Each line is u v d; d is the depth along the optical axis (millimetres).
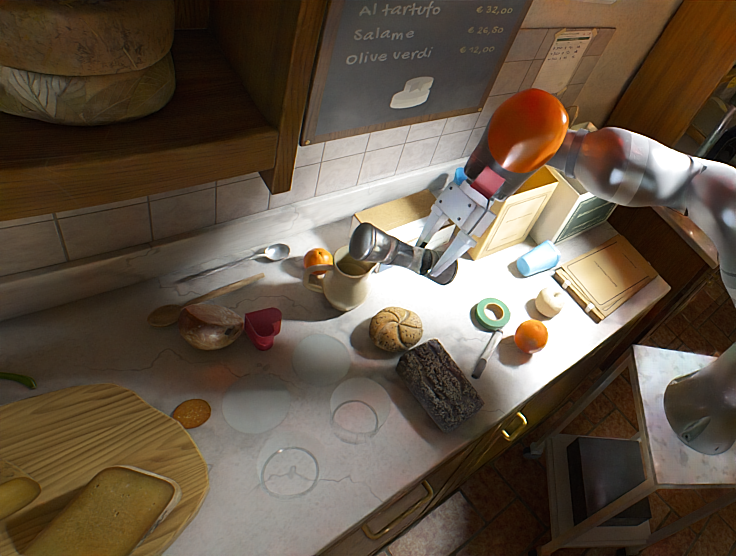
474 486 1735
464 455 1112
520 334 1147
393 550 1460
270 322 871
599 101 1775
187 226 846
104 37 413
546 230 1413
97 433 659
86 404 674
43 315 740
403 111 1066
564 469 1727
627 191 966
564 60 1407
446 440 948
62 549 583
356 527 815
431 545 1526
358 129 1002
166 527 631
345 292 967
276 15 520
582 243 1544
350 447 846
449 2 939
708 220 997
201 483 677
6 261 672
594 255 1498
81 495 599
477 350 1124
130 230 766
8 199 412
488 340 1157
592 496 1602
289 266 1016
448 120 1231
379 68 929
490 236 1250
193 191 808
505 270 1325
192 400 758
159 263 837
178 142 494
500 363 1131
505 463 1855
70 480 622
